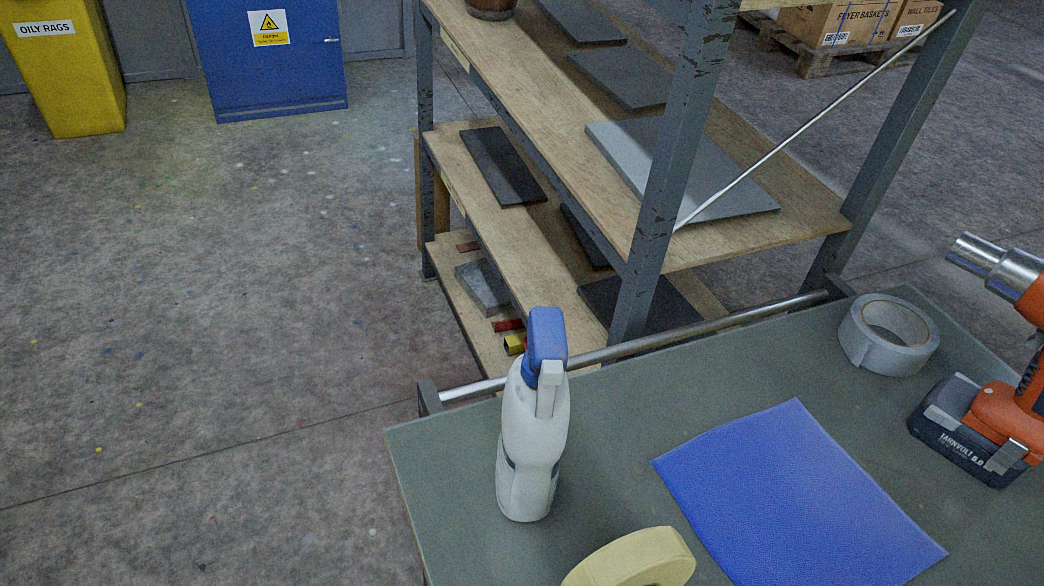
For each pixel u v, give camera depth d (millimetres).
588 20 1502
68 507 1561
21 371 1830
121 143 2673
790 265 2445
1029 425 692
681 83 724
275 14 2618
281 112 2912
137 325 1984
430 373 1940
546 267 1471
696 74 701
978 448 728
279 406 1814
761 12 3957
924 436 771
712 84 720
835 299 1030
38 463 1635
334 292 2152
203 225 2343
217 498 1607
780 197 1061
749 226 997
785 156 1158
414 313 2112
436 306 2143
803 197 1067
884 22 3641
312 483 1655
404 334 2043
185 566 1484
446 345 2024
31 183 2438
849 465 742
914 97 887
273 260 2240
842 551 667
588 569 480
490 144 1802
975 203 2861
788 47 3703
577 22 1488
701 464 727
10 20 2321
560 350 509
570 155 1103
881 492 719
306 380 1886
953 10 812
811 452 751
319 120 2926
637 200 1023
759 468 731
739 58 3792
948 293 2400
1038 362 671
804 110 3378
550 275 1453
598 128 1146
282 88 2823
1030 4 4958
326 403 1834
